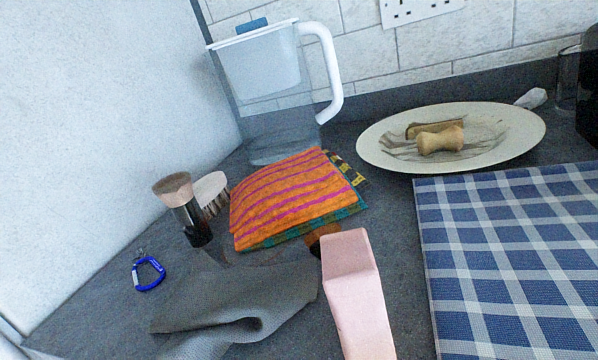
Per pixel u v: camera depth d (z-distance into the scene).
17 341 0.365
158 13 0.588
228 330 0.265
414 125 0.560
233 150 0.783
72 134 0.428
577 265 0.240
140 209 0.519
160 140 0.570
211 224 0.470
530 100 0.494
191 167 0.639
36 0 0.399
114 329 0.329
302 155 0.495
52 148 0.404
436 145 0.439
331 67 0.526
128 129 0.510
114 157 0.483
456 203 0.344
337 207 0.392
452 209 0.337
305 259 0.340
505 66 0.560
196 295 0.320
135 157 0.518
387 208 0.382
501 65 0.562
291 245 0.370
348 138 0.625
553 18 0.508
